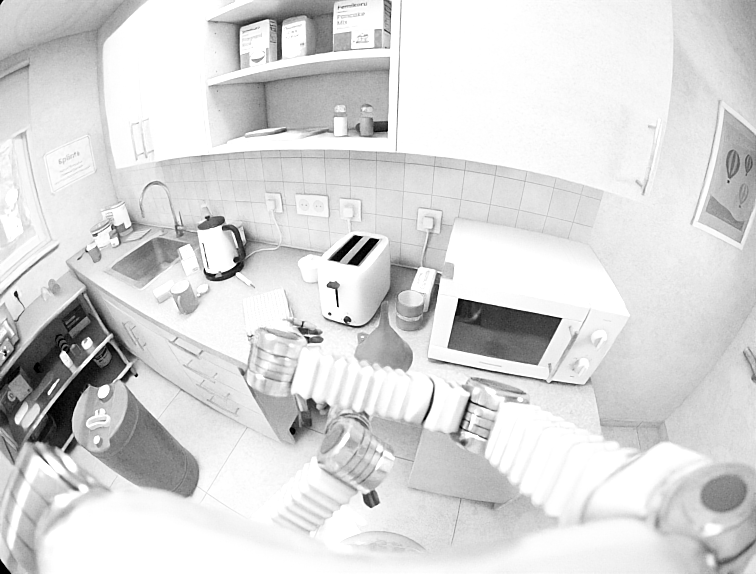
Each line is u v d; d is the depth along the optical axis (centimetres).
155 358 123.7
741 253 57.1
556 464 18.0
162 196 132.9
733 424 56.7
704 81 36.8
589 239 84.9
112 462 59.9
